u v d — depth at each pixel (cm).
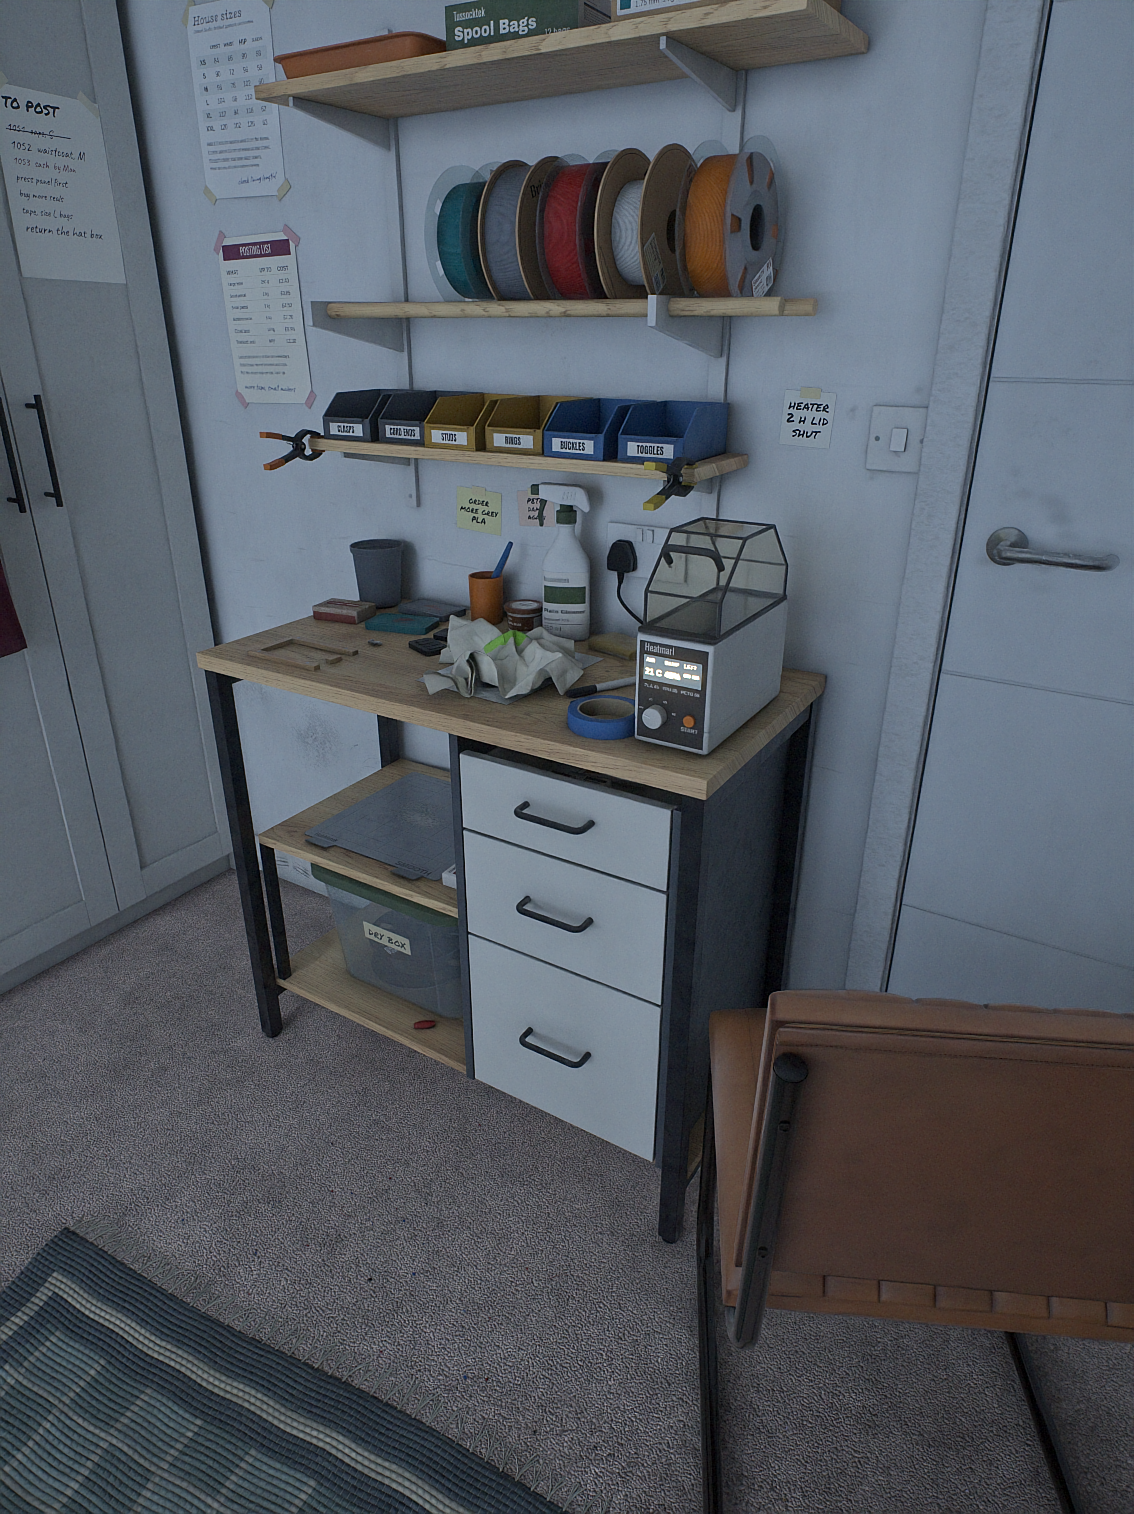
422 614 177.7
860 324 131.1
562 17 120.2
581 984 141.4
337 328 157.2
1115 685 129.9
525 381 161.6
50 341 180.1
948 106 117.5
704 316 134.2
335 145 165.5
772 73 126.4
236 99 173.0
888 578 140.8
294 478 197.8
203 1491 117.4
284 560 207.8
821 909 166.2
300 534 202.5
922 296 126.0
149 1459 120.7
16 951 200.0
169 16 174.7
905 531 137.3
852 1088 71.5
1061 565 122.6
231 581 219.6
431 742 203.0
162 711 218.6
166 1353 133.1
